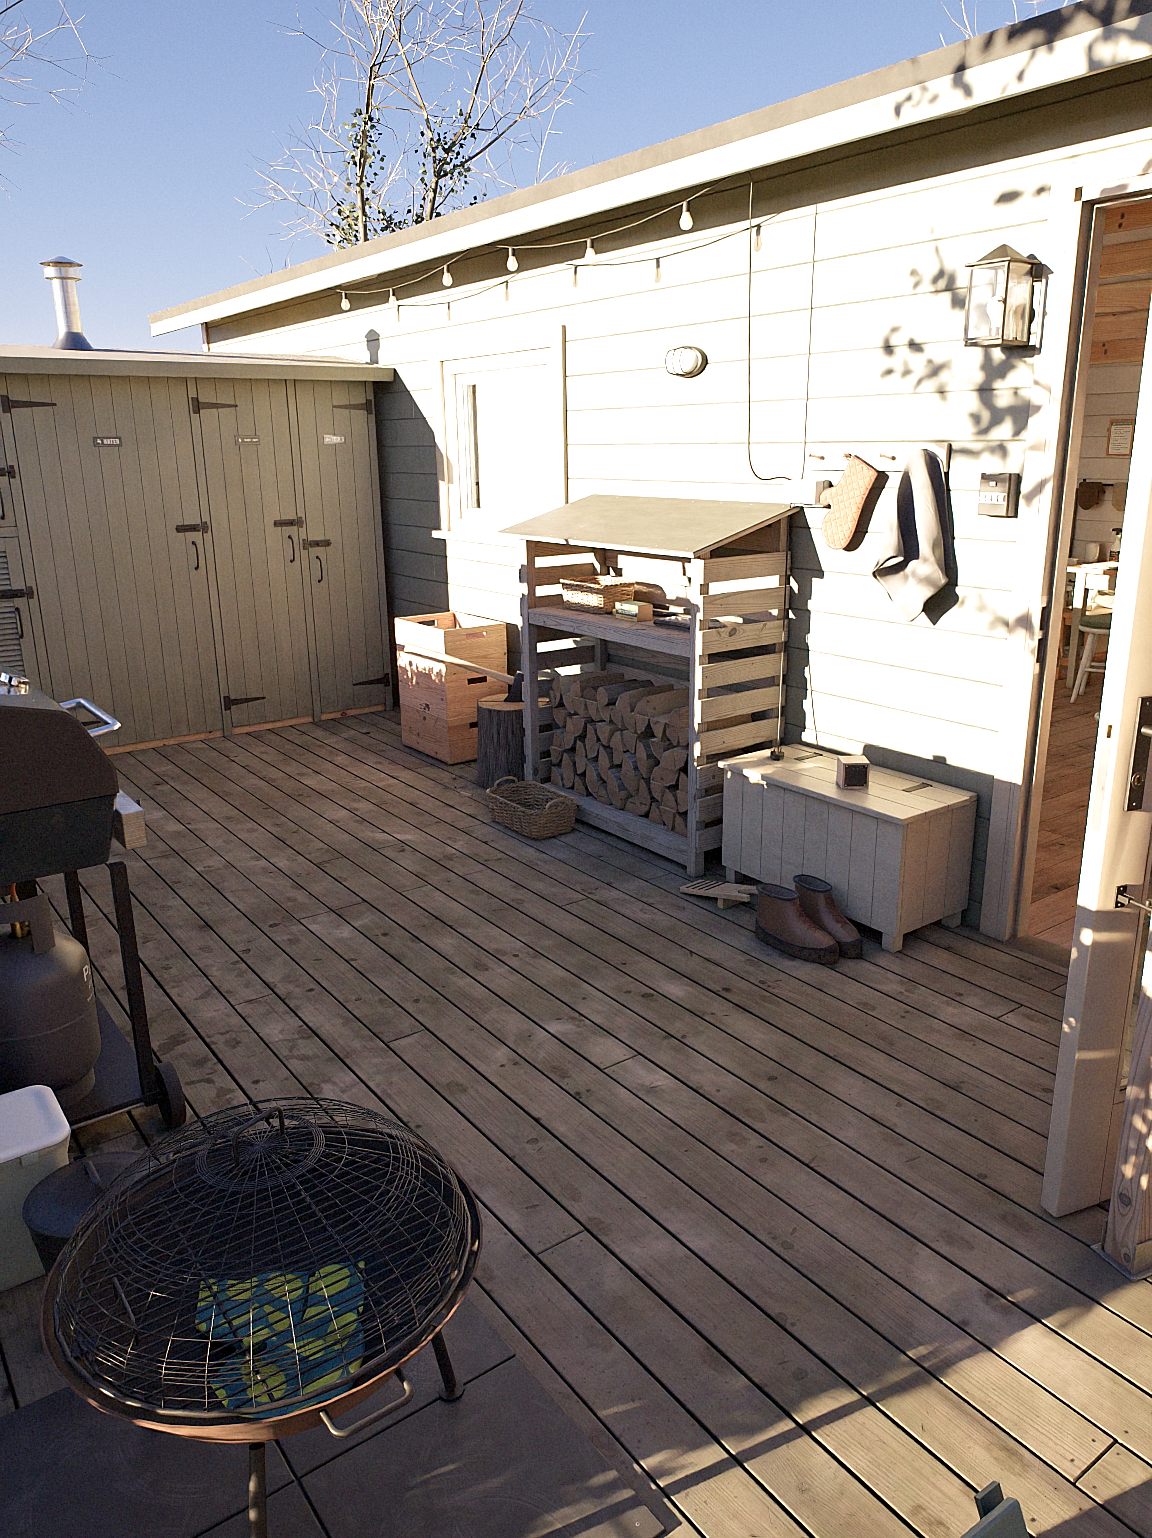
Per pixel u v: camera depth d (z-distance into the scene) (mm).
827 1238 2194
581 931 3582
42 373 5014
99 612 5513
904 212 3316
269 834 4514
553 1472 1696
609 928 3603
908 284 3348
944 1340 1943
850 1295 2048
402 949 3473
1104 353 6846
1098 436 7681
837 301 3569
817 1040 2916
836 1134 2521
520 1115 2608
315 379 5754
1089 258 2929
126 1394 1357
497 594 5557
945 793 3465
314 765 5479
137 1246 1601
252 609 5968
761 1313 2008
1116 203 2851
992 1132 2522
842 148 3452
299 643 6168
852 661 3783
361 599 6330
